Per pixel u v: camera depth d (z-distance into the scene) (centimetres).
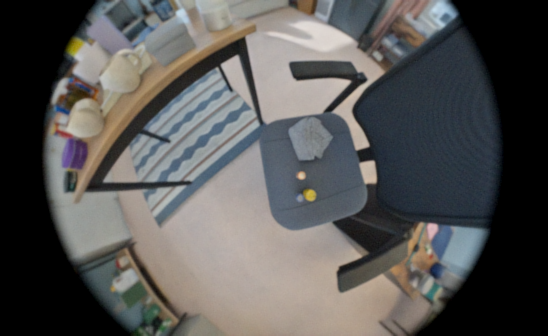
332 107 49.7
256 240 78.0
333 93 106.6
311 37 129.8
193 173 88.7
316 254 74.9
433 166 16.9
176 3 71.8
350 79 31.8
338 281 16.6
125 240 64.1
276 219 42.2
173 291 62.1
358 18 102.1
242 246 76.8
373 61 122.7
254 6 128.7
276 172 44.7
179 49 20.9
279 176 44.1
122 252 56.4
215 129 97.3
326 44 126.6
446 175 13.8
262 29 134.3
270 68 113.7
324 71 27.0
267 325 57.1
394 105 24.1
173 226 78.4
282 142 46.0
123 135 23.5
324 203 40.5
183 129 97.7
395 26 69.8
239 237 78.4
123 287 35.0
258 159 91.9
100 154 17.6
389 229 26.1
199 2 16.5
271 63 115.6
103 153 18.3
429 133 17.6
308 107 102.5
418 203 18.8
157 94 25.0
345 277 16.3
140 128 27.2
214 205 83.7
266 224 80.9
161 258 70.3
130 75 16.7
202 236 77.7
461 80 8.4
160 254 71.2
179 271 68.6
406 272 23.0
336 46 126.4
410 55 15.1
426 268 21.9
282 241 77.9
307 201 41.0
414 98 19.0
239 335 52.3
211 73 112.9
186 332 37.3
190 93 107.2
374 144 36.7
